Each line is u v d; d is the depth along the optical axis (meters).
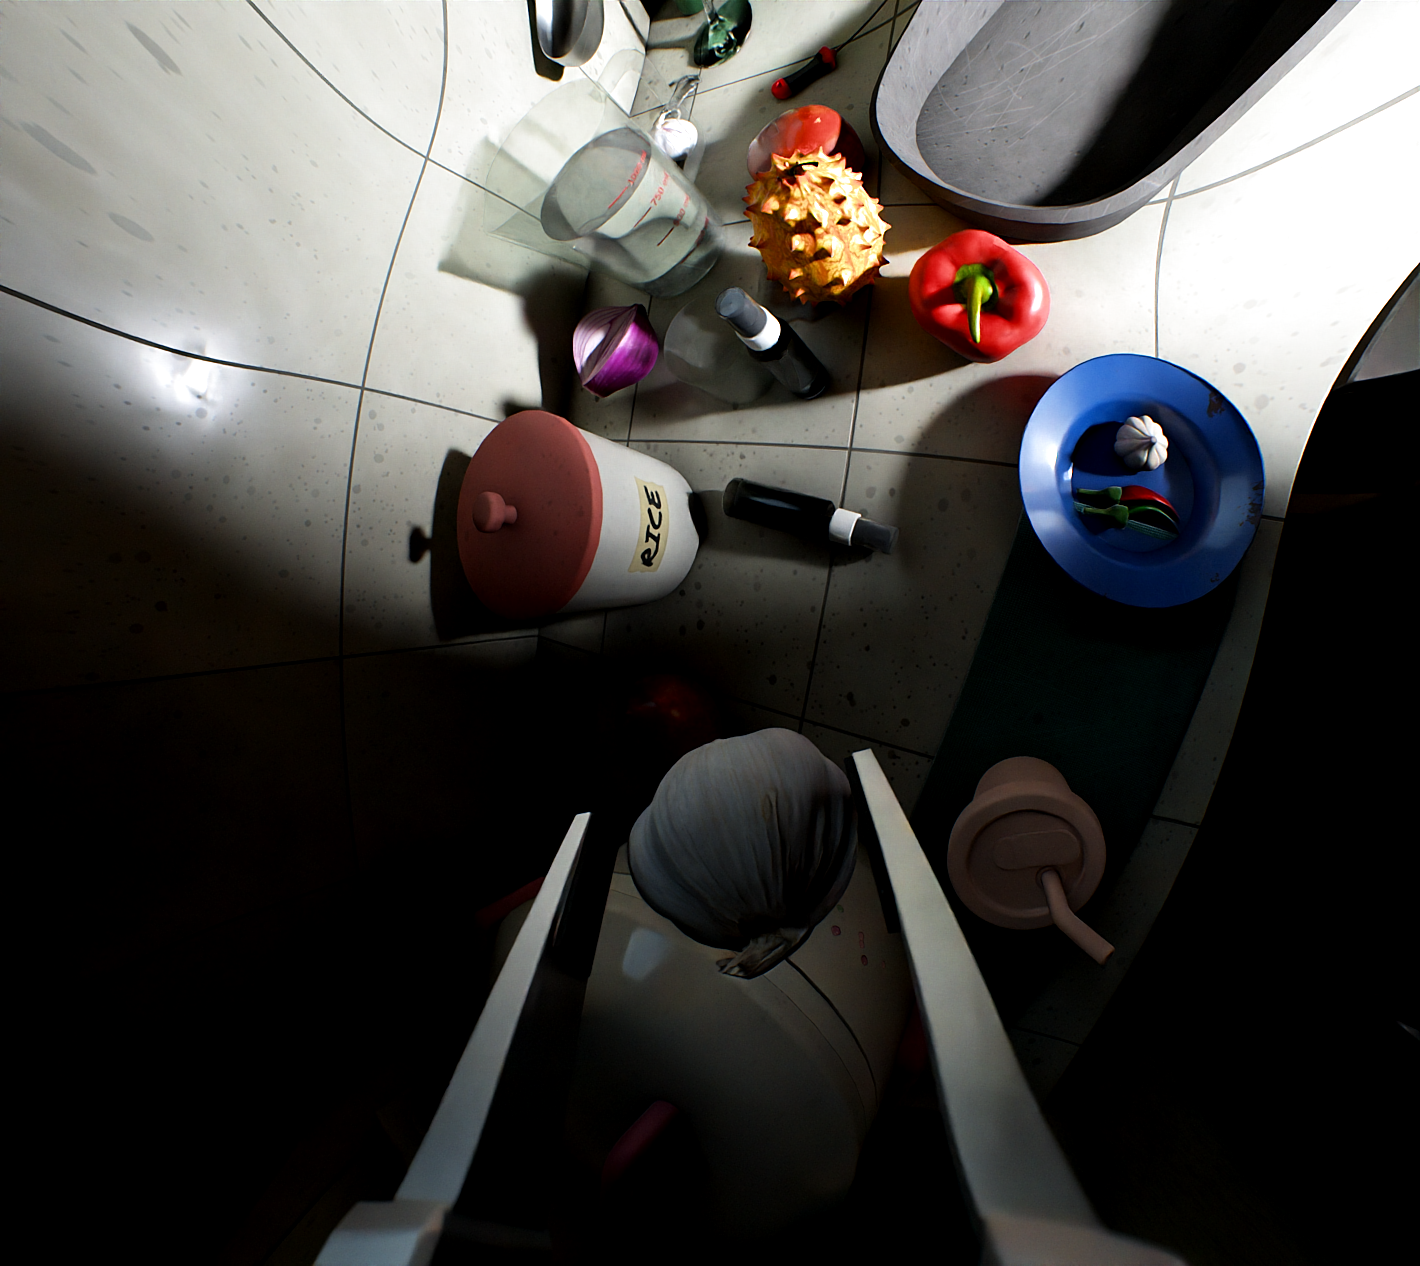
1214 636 0.227
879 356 0.324
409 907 0.422
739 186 0.362
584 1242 0.271
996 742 0.303
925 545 0.321
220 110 0.193
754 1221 0.162
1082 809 0.206
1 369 0.165
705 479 0.401
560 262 0.417
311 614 0.313
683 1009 0.186
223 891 0.265
